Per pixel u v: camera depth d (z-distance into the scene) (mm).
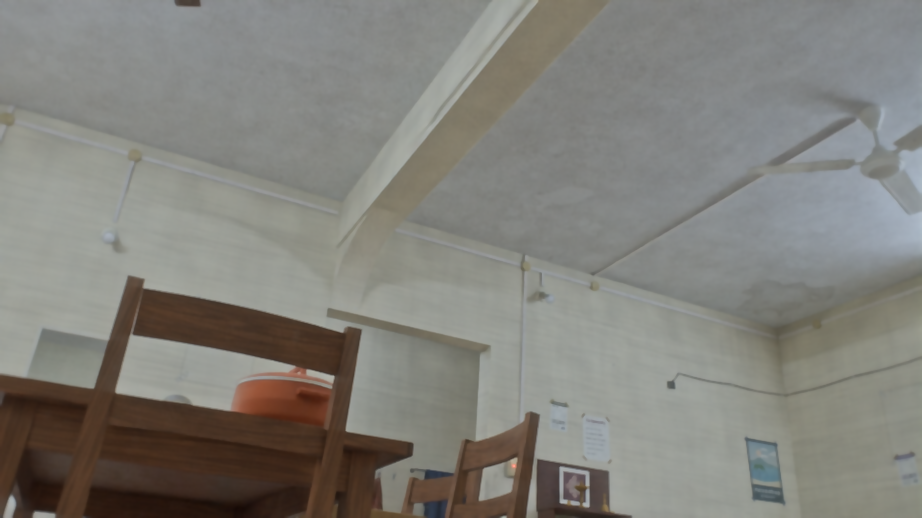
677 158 4146
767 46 3329
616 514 4598
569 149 4133
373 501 6250
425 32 3384
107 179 4183
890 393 5208
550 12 2781
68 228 3991
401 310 4716
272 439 1201
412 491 2626
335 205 4782
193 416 1153
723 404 5665
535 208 4734
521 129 3995
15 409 1222
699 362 5715
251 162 4458
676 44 3353
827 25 3196
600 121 3890
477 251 5139
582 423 5019
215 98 3920
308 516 1219
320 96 3849
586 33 3327
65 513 1055
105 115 4120
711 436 5493
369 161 4367
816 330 5893
